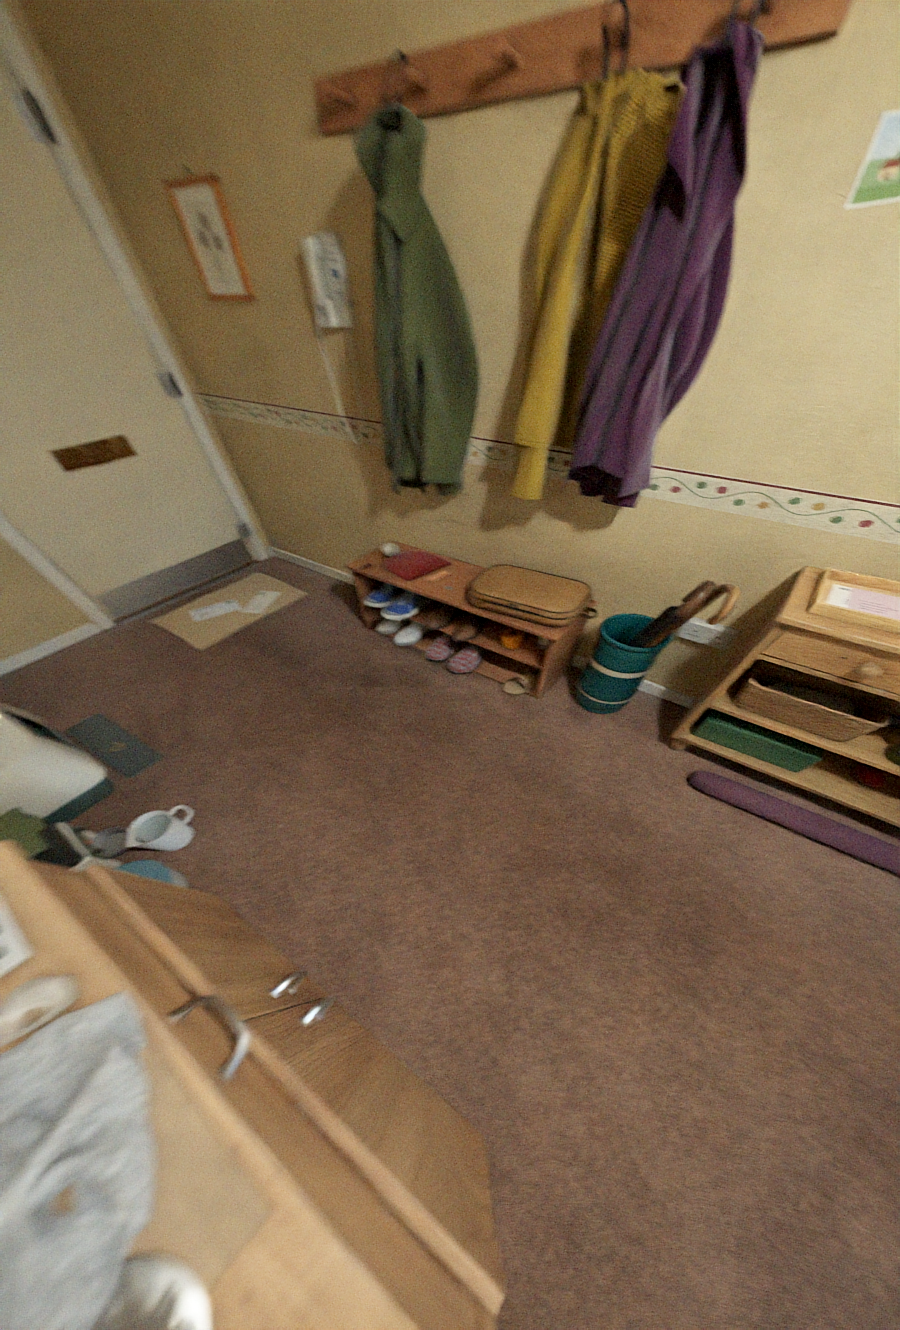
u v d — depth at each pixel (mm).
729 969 1064
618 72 686
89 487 1784
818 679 1232
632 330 808
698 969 1066
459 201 936
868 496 930
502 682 1782
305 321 1353
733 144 636
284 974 907
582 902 1182
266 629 2101
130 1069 417
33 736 1259
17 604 1817
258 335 1491
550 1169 837
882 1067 931
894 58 581
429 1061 954
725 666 1360
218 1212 369
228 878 1249
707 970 1064
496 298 1032
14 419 1520
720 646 1370
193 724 1674
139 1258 350
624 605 1497
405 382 1131
